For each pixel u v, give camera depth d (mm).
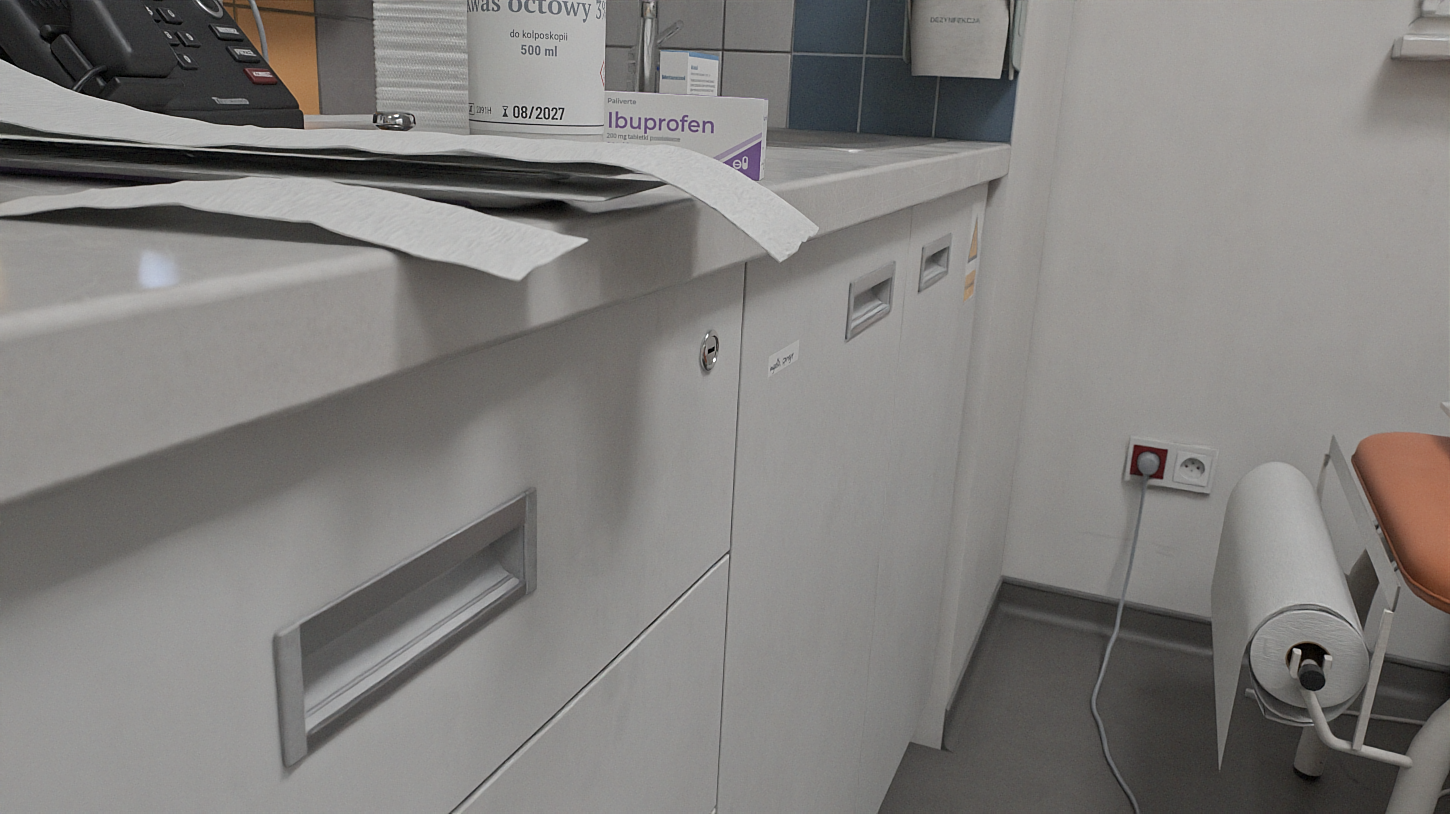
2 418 213
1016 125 1388
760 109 606
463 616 414
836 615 967
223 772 309
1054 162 1852
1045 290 1908
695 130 615
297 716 330
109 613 266
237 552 301
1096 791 1540
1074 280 1885
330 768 352
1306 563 1184
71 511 252
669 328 545
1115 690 1810
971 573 1649
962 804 1497
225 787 310
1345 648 1083
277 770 329
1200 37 1723
